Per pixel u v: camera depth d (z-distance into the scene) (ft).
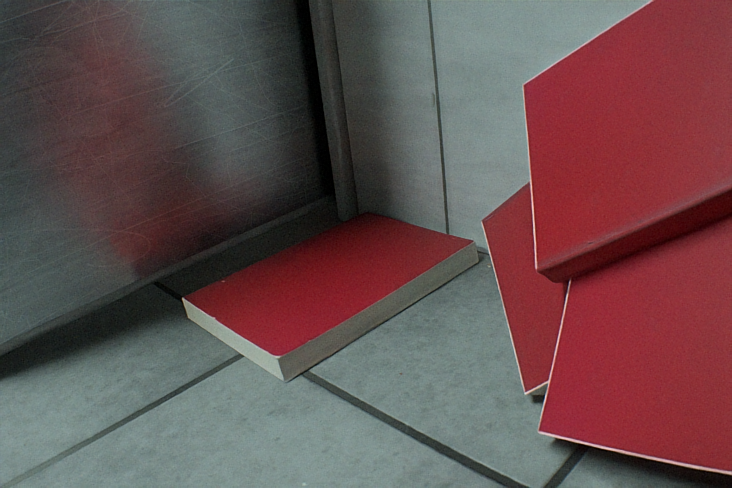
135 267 1.379
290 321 1.193
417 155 1.512
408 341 1.171
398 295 1.268
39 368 1.201
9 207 1.129
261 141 1.562
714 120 0.696
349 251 1.456
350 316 1.186
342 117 1.640
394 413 0.982
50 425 1.017
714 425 0.620
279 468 0.889
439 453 0.884
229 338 1.206
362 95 1.570
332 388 1.062
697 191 0.689
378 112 1.552
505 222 1.124
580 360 0.824
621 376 0.757
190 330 1.296
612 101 0.862
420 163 1.515
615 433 0.732
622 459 0.811
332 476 0.864
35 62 1.098
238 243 1.592
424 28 1.342
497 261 1.106
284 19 1.522
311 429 0.966
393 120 1.525
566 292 0.947
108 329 1.334
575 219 0.851
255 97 1.517
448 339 1.161
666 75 0.786
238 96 1.480
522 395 0.981
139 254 1.380
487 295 1.295
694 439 0.635
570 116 0.930
